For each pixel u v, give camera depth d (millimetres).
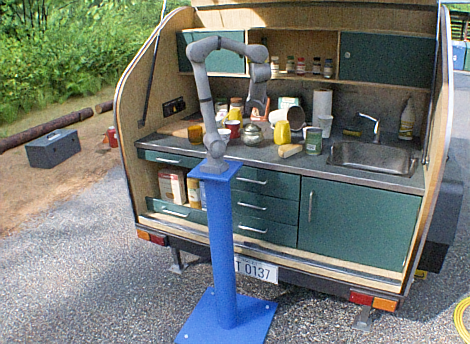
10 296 1858
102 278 2053
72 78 6234
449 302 1743
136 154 1783
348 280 1419
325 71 1664
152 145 1693
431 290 1847
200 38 1830
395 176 1284
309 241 1524
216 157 1238
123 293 1936
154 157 1735
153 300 1889
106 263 2191
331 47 1739
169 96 1955
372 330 1632
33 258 2217
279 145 1626
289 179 1434
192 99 2182
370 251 1403
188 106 2155
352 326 1663
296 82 1911
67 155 3969
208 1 1900
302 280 1517
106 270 2125
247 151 1565
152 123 1860
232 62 1811
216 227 1381
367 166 1634
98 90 6820
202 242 1725
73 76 6341
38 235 2483
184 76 2053
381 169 1603
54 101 6015
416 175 1288
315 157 1480
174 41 1892
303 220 1490
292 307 1822
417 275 1906
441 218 1641
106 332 1661
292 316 1762
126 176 1769
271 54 1905
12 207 2892
